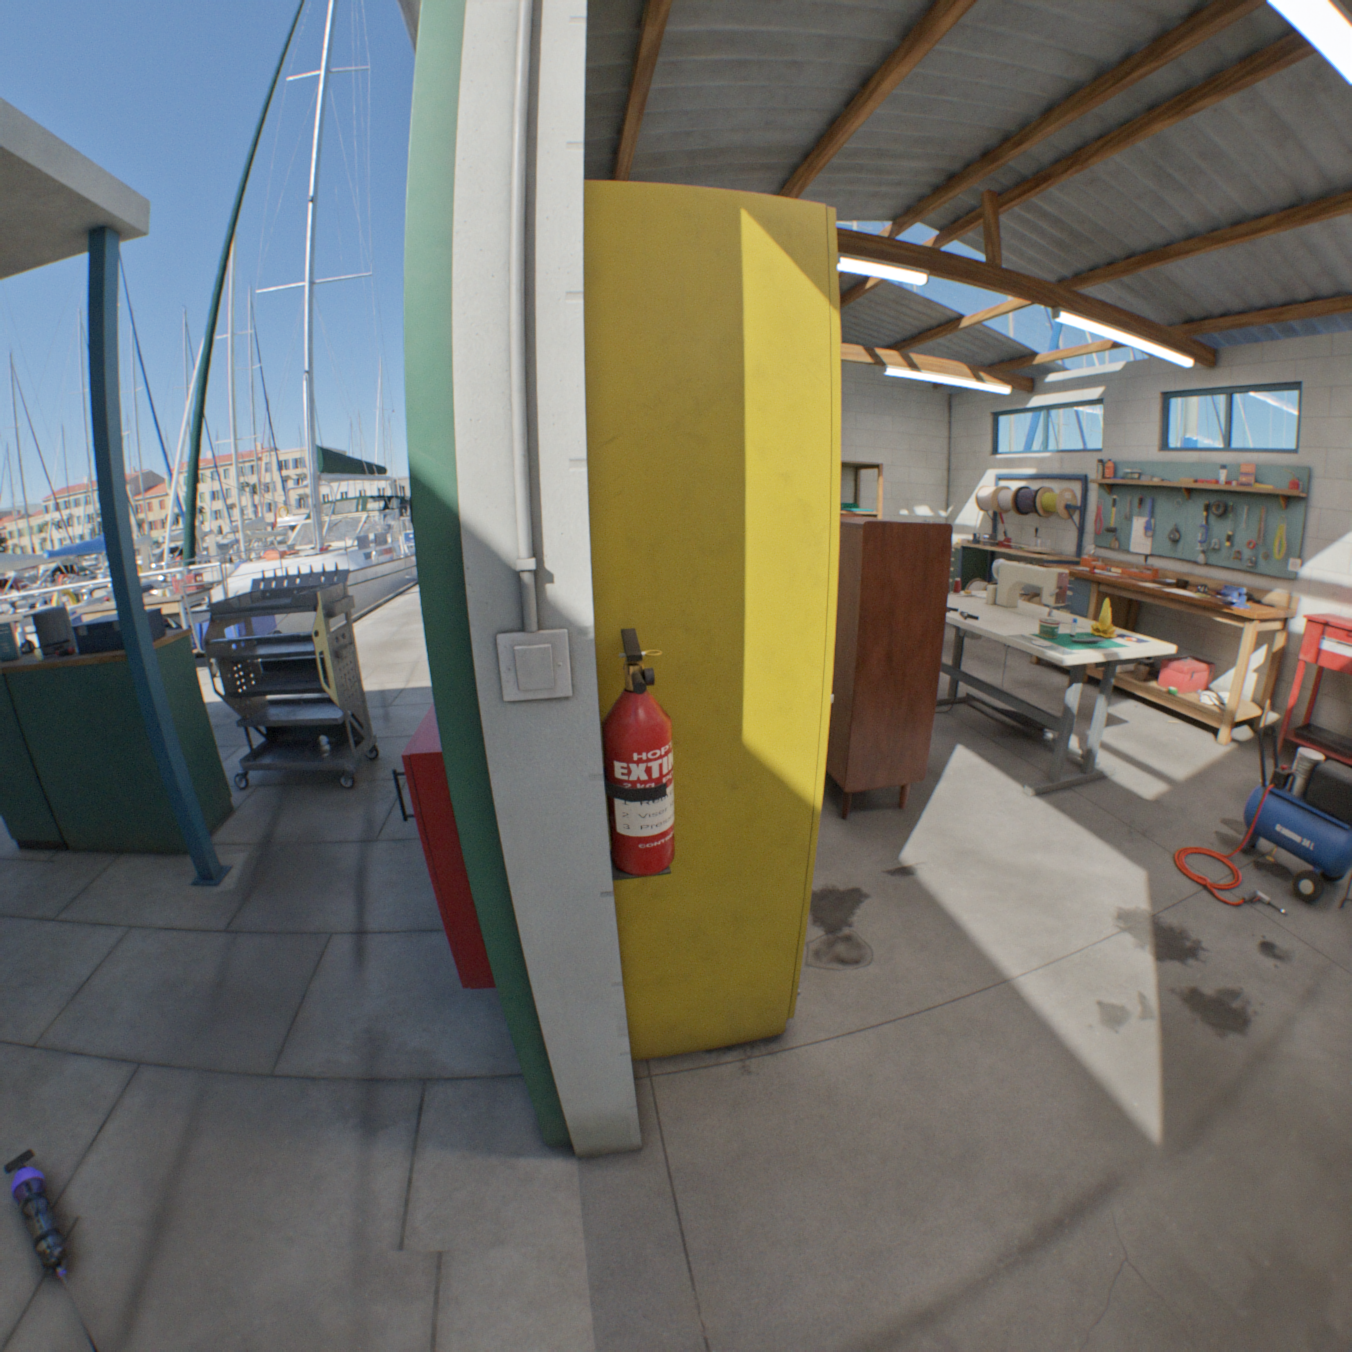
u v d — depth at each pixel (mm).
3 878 1543
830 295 848
